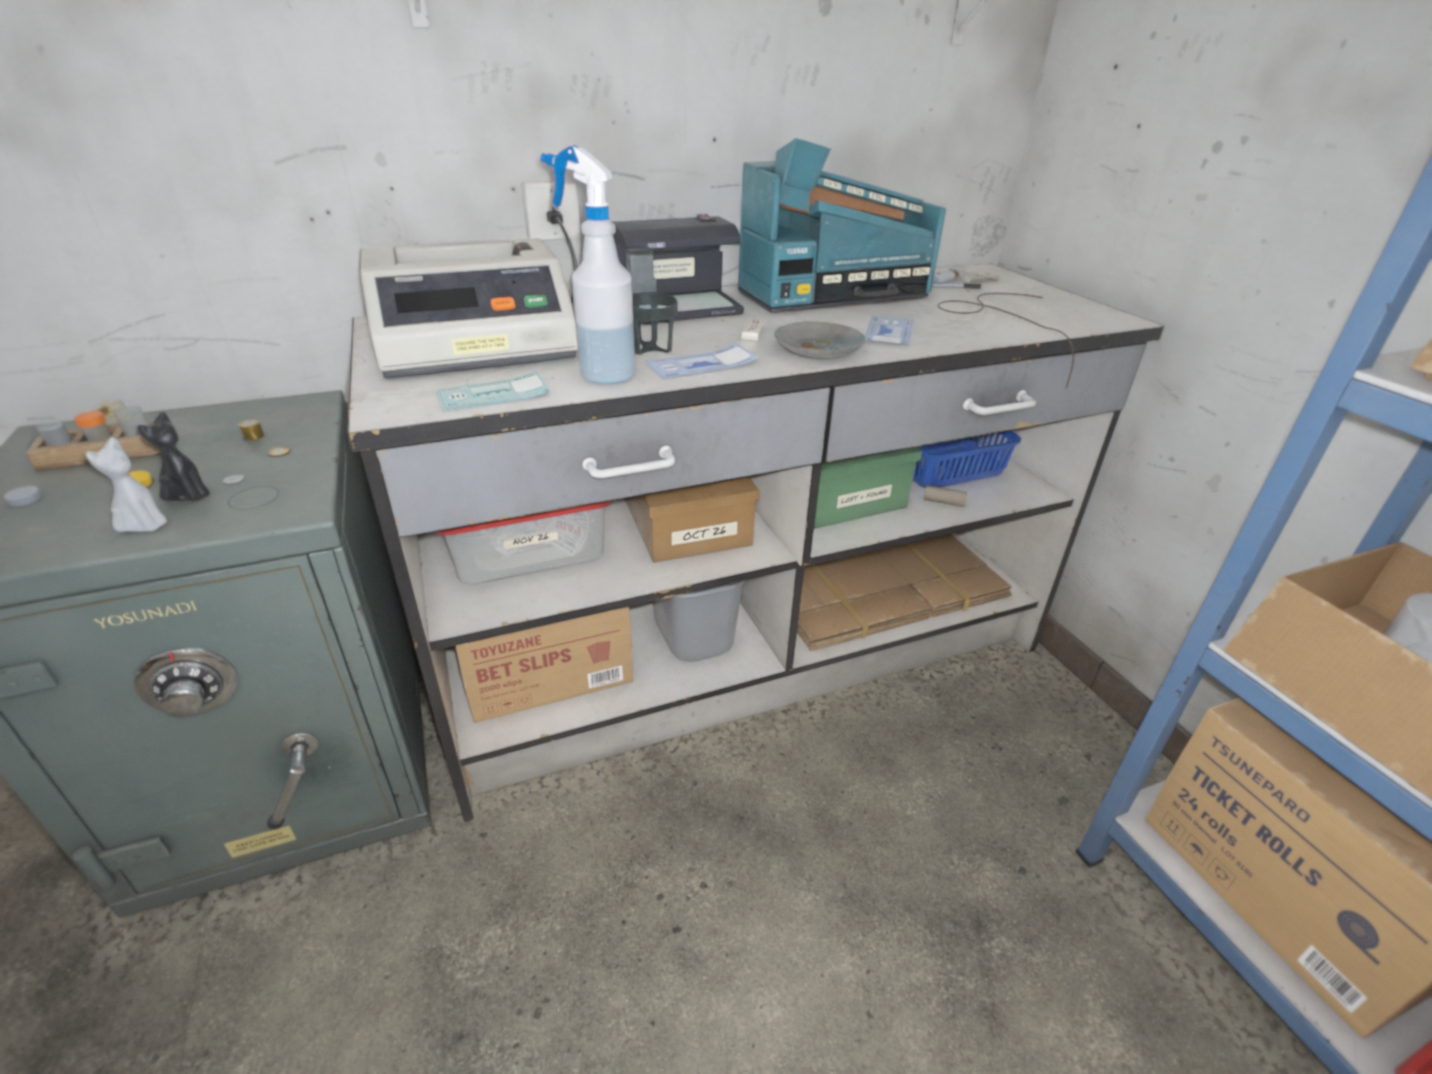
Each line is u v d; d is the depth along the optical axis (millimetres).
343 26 1027
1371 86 974
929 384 1151
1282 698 901
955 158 1478
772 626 1470
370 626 1040
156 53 972
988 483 1551
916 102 1387
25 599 831
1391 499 1004
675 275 1291
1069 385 1268
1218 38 1138
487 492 968
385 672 1094
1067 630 1666
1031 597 1667
